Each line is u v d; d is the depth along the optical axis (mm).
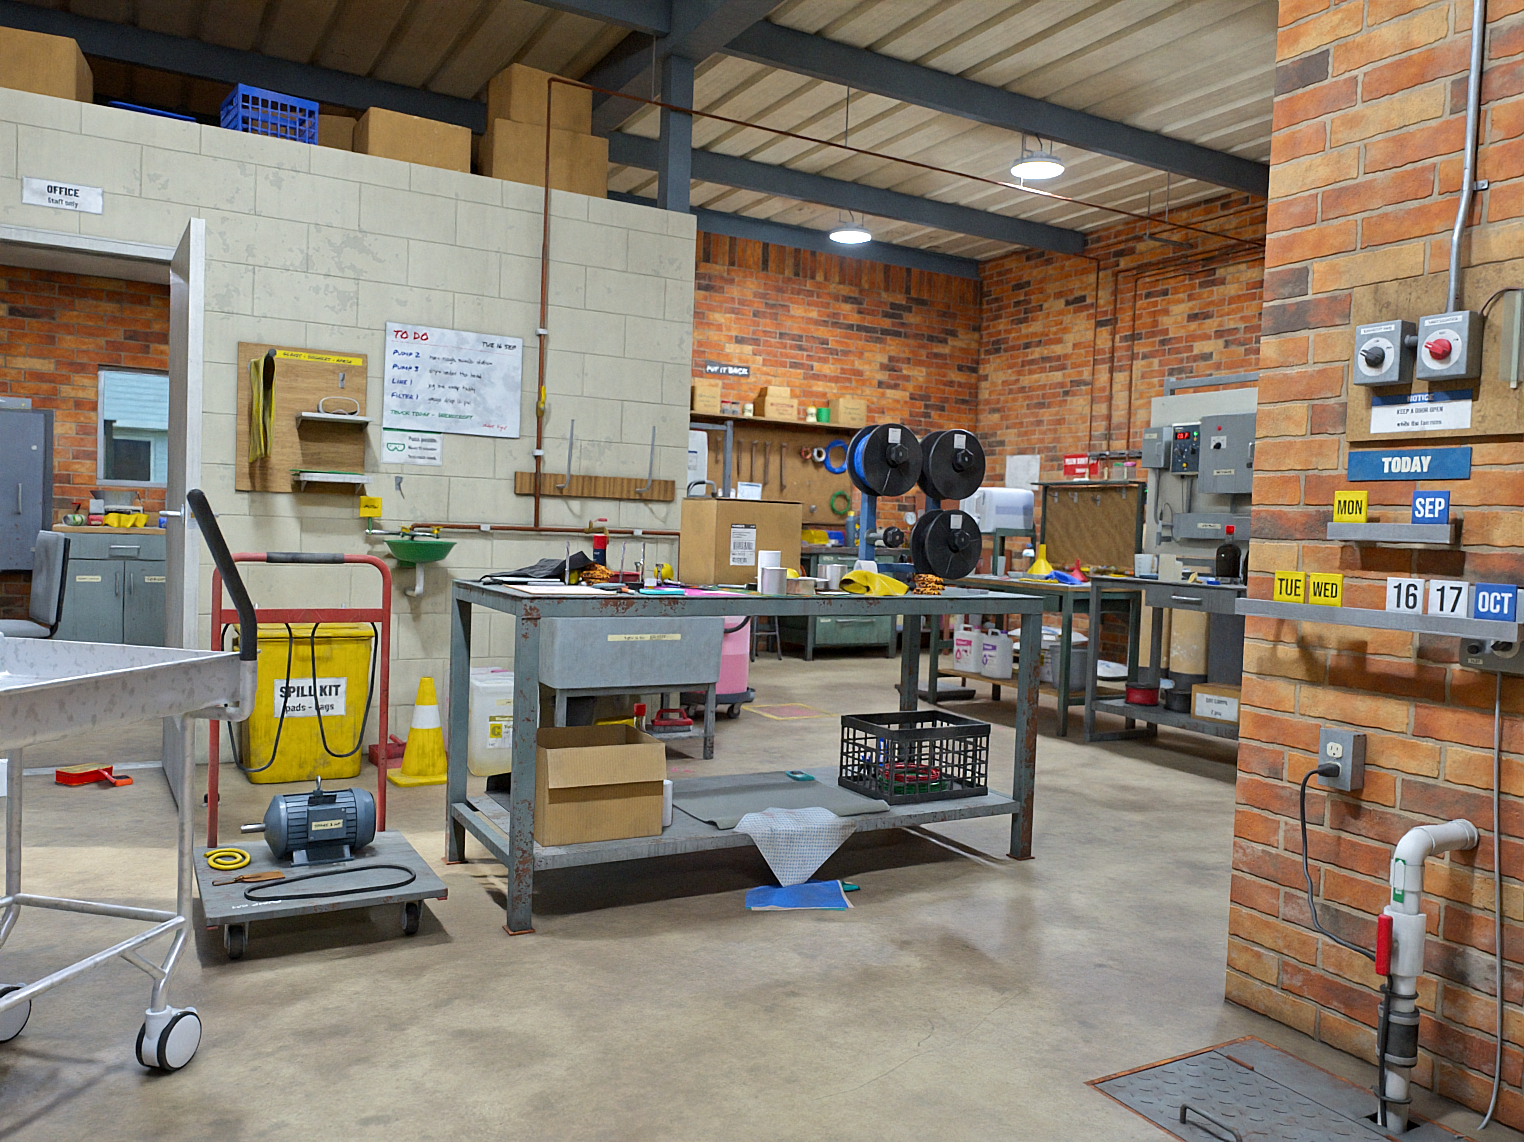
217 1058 2189
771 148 7571
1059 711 6047
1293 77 2527
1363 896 2360
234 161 4592
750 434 9359
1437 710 2233
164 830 3693
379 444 4926
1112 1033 2449
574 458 5361
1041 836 4027
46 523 7007
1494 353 2134
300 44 6163
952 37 5765
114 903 3008
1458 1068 2189
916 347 10165
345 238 4814
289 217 4703
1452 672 2209
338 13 5831
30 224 4268
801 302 9560
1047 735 6062
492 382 5140
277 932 2847
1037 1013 2537
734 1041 2344
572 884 3306
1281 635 2534
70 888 3111
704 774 4813
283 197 4688
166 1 5694
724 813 3407
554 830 3020
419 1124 1981
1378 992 2329
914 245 10008
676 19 5362
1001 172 7892
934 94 6186
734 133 7328
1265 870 2561
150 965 2081
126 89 7024
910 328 10122
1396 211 2318
